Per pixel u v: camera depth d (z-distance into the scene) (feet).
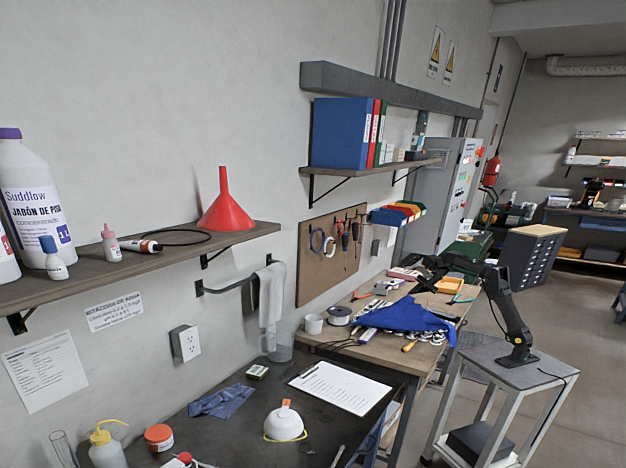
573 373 5.130
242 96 3.508
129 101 2.662
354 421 4.031
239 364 4.947
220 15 3.045
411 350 5.507
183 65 2.916
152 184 3.022
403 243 8.818
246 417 4.048
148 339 3.511
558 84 15.774
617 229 15.354
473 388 9.172
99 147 2.593
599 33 11.721
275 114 3.962
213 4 2.962
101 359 3.156
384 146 5.274
